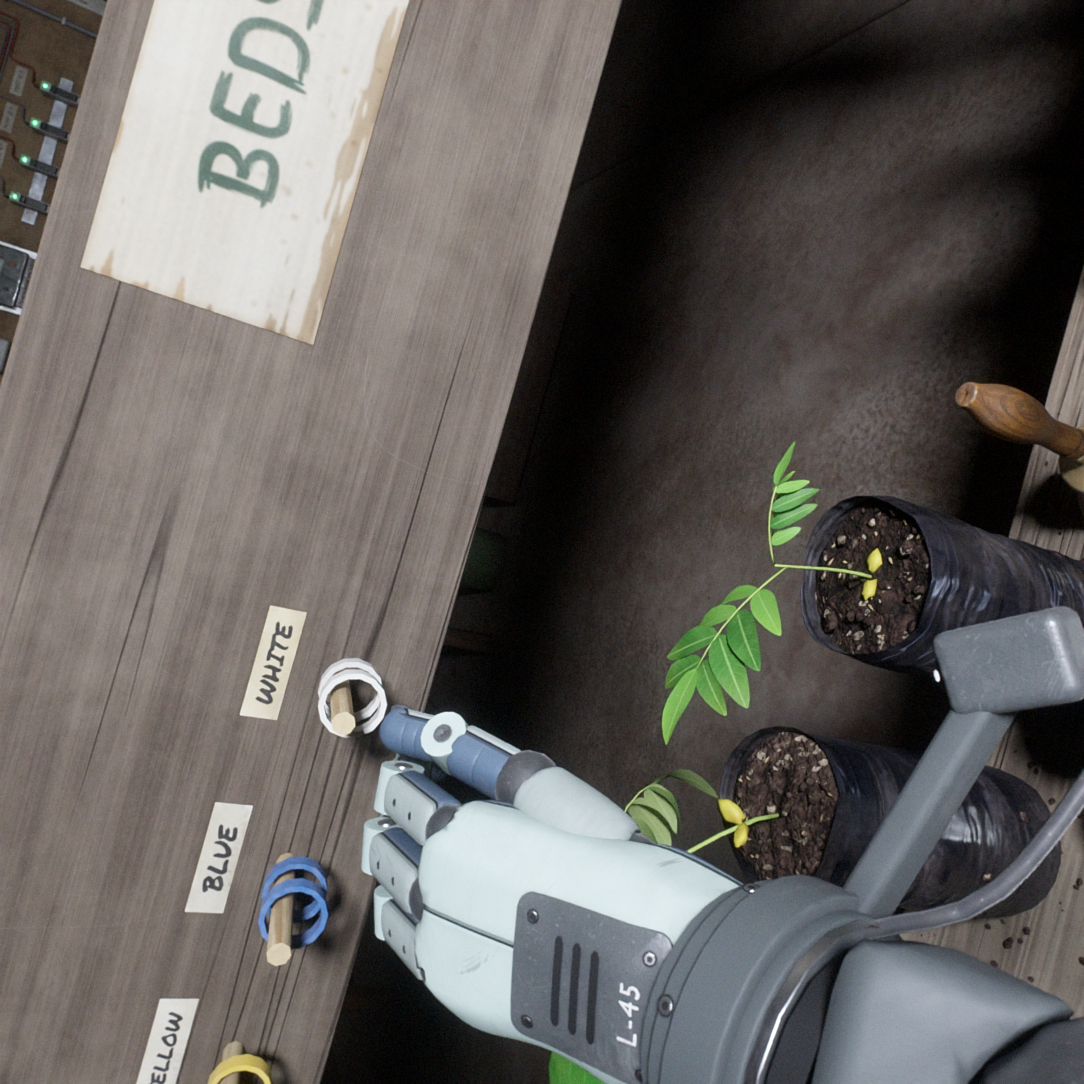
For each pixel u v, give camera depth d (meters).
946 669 0.175
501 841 0.211
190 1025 0.382
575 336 2.905
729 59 2.417
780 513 0.383
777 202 2.027
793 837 0.429
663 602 2.036
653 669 2.004
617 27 3.286
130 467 0.347
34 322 0.328
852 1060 0.143
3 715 0.338
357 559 0.390
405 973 2.846
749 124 2.231
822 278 1.807
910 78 1.716
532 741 2.452
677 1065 0.157
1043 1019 0.138
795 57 2.114
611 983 0.184
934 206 1.570
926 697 1.326
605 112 3.178
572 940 0.192
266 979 0.395
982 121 1.517
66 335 0.333
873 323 1.636
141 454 0.348
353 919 0.410
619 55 3.195
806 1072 0.146
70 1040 0.363
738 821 0.432
